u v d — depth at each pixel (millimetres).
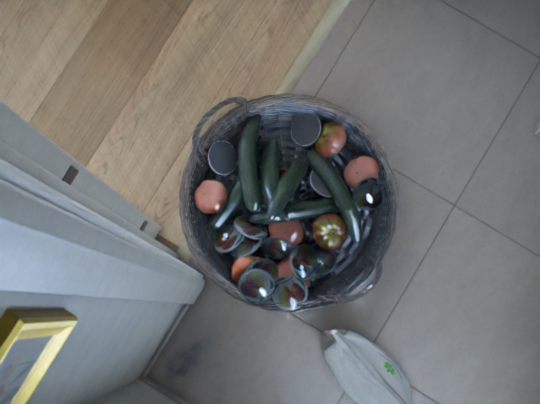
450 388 2332
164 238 2376
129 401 1898
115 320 1334
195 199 2304
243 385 2331
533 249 2374
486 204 2387
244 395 2329
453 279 2364
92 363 1363
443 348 2343
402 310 2354
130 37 2436
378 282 2363
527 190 2392
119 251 981
